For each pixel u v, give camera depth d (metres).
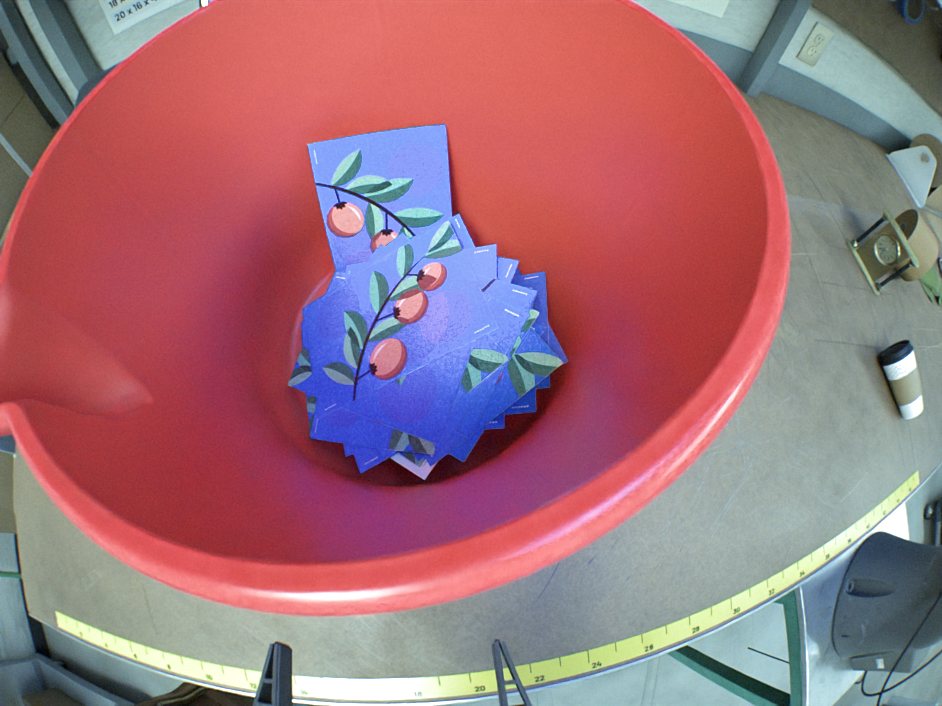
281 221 0.295
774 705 0.355
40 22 0.178
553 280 0.309
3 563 0.659
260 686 0.106
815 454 0.325
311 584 0.050
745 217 0.096
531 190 0.281
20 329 0.076
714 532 0.299
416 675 0.251
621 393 0.120
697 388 0.066
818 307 0.395
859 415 0.343
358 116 0.258
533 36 0.183
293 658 0.248
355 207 0.298
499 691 0.111
